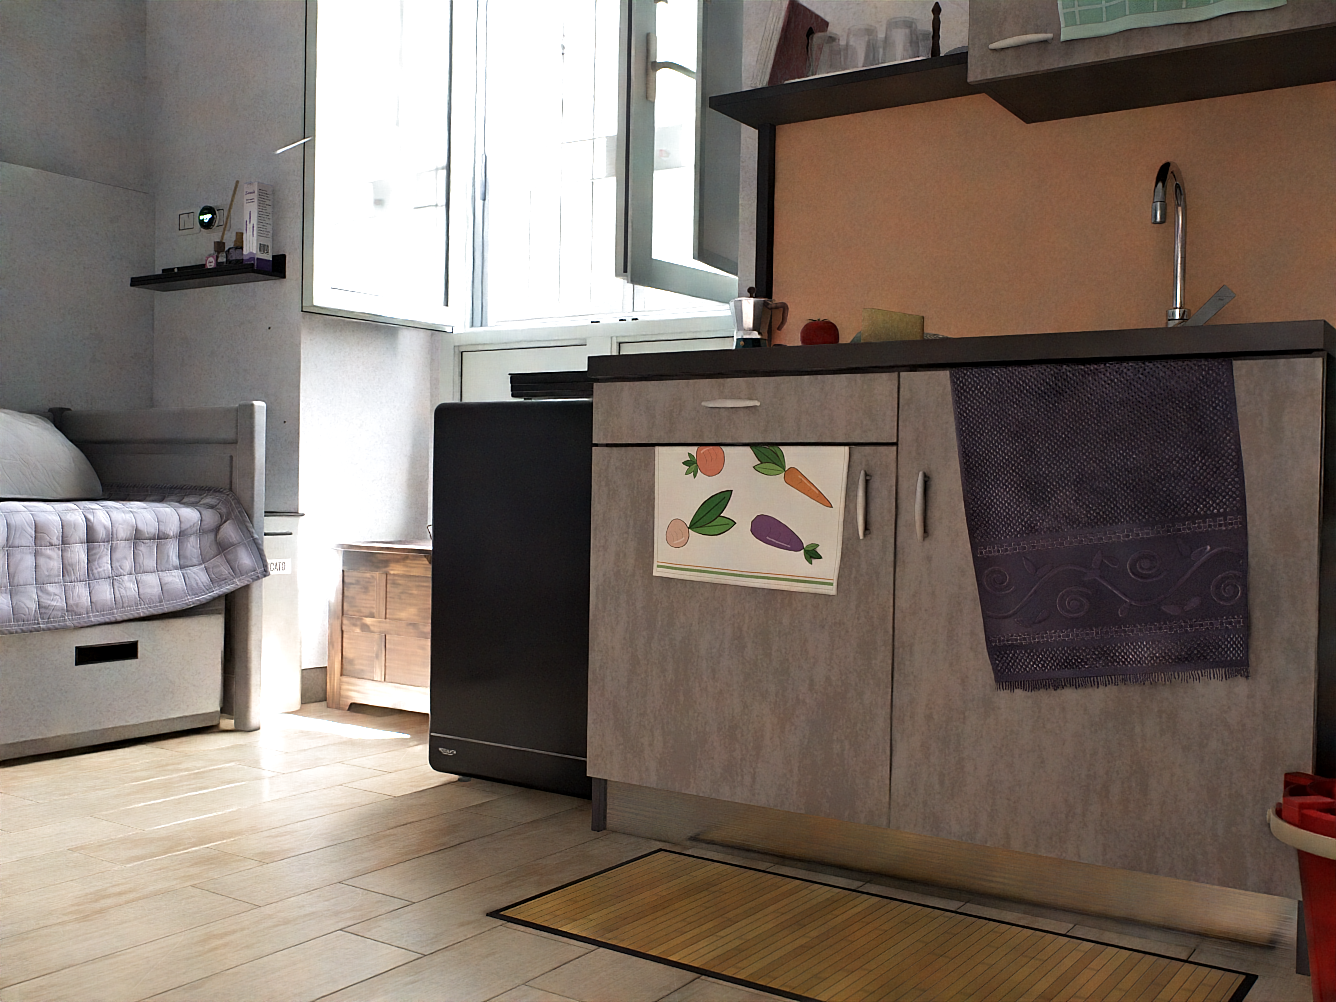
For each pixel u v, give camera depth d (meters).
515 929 1.873
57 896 1.979
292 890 2.029
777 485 2.168
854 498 2.091
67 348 3.825
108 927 1.847
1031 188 2.511
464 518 2.685
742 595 2.207
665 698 2.295
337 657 3.628
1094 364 1.874
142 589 3.072
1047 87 2.285
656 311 3.738
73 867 2.126
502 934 1.849
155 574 3.113
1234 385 1.772
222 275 3.690
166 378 4.028
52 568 2.889
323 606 3.761
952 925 1.911
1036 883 1.961
